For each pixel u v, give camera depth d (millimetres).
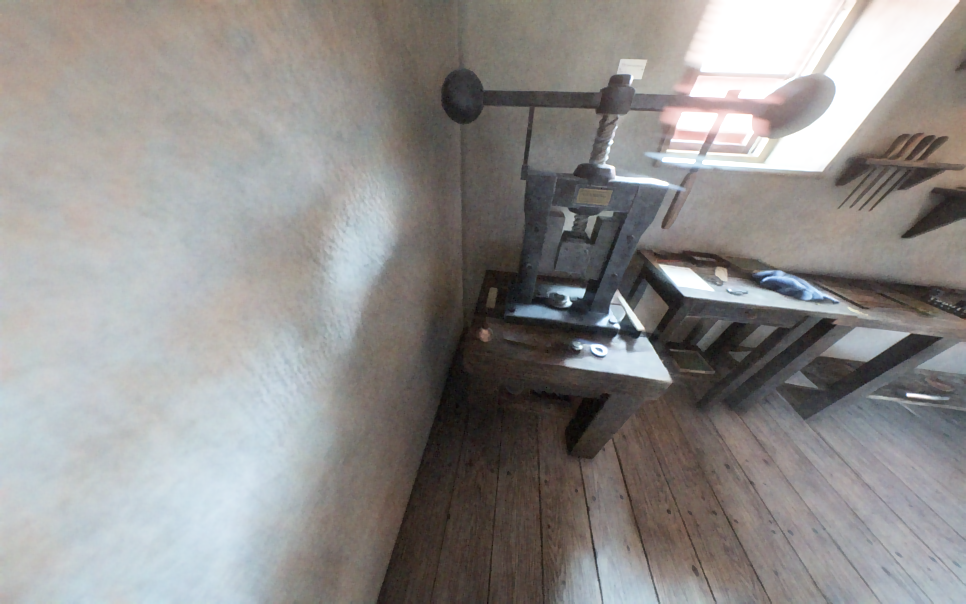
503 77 986
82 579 175
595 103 567
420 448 1086
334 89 364
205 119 218
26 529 151
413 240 742
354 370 510
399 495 875
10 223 135
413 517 954
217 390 255
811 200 1051
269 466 329
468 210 1358
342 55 370
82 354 166
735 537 923
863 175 967
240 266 265
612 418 901
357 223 463
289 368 346
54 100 144
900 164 876
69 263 157
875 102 838
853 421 1338
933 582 826
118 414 186
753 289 971
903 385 1270
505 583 814
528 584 813
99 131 162
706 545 903
